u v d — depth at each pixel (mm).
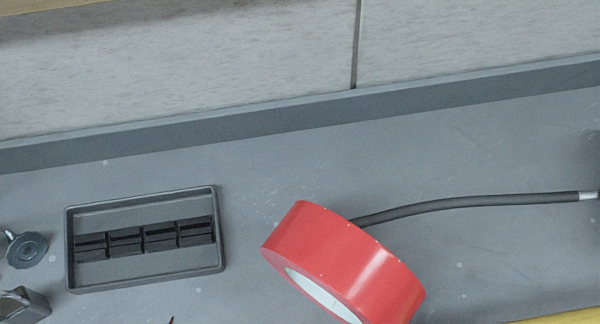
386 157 657
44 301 606
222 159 662
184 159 663
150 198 634
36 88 547
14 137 620
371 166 654
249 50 540
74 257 627
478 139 661
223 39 520
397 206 639
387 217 627
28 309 573
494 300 605
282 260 523
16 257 610
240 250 629
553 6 547
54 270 627
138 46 512
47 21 467
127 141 633
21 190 657
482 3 527
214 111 614
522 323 444
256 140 668
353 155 659
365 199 643
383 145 662
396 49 574
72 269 620
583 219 629
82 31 484
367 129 668
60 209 648
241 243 631
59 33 482
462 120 669
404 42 565
